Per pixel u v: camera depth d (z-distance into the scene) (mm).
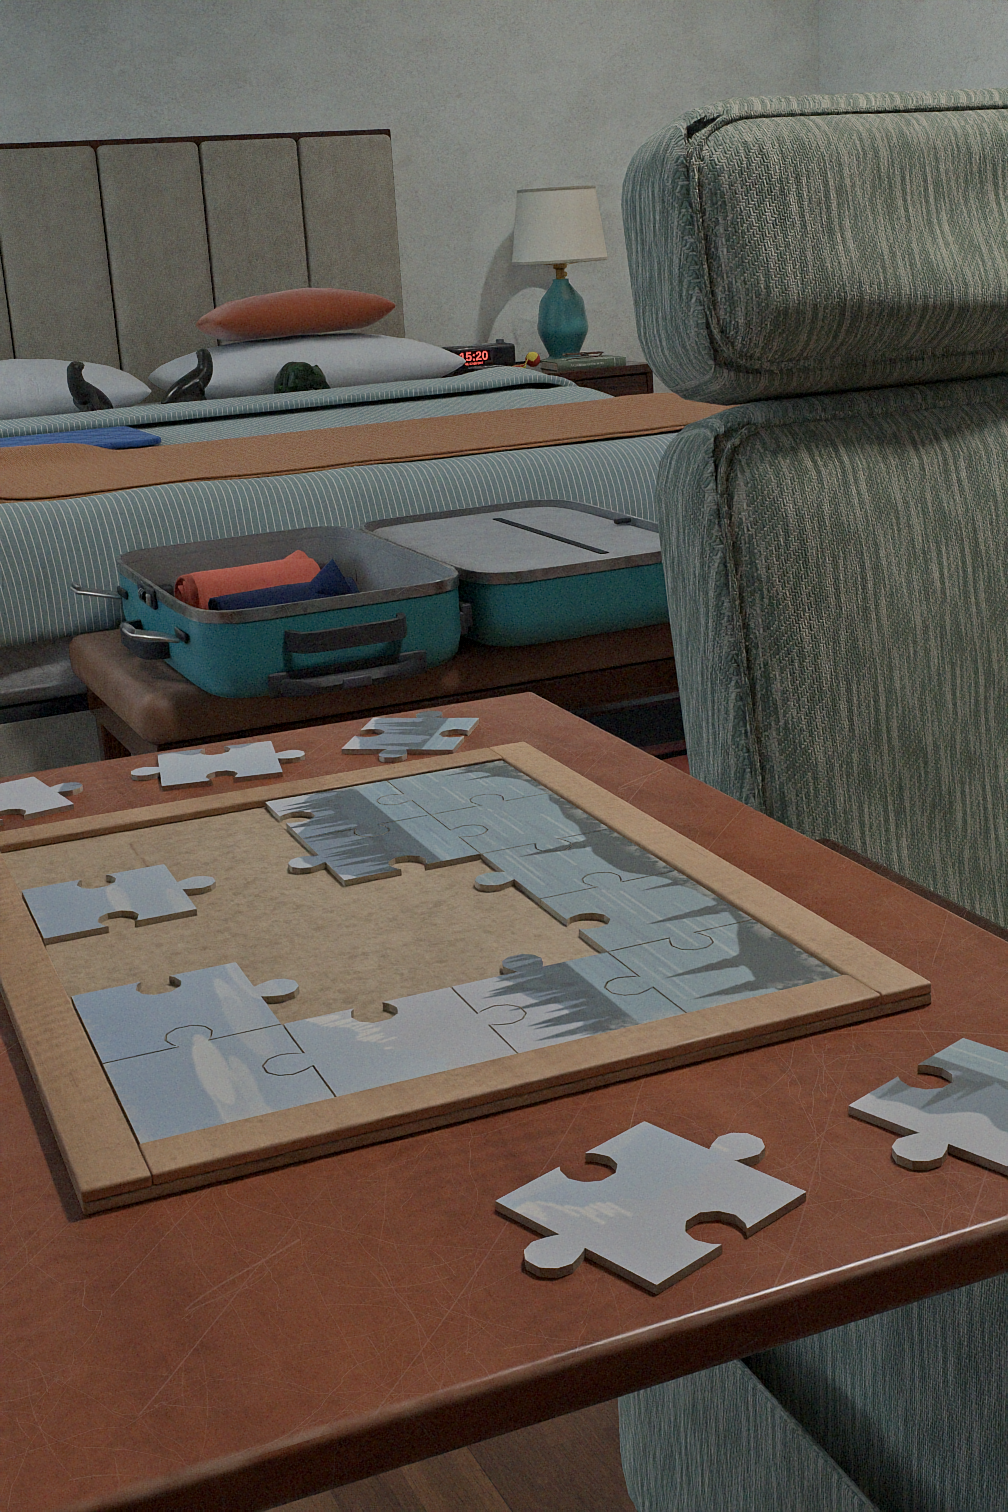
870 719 1148
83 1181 529
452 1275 486
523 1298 473
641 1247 488
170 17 4416
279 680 2082
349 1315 471
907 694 1154
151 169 4427
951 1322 808
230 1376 448
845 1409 921
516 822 829
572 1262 483
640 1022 615
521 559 2301
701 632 1157
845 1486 834
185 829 857
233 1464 418
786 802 1147
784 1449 887
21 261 4351
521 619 2203
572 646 2340
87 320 4448
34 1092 607
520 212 4738
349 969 682
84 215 4386
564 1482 1437
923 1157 525
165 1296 484
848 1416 919
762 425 1141
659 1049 592
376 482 2702
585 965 665
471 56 4757
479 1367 446
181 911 744
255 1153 543
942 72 4715
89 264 4419
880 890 740
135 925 737
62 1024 638
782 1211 505
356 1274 489
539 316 4845
